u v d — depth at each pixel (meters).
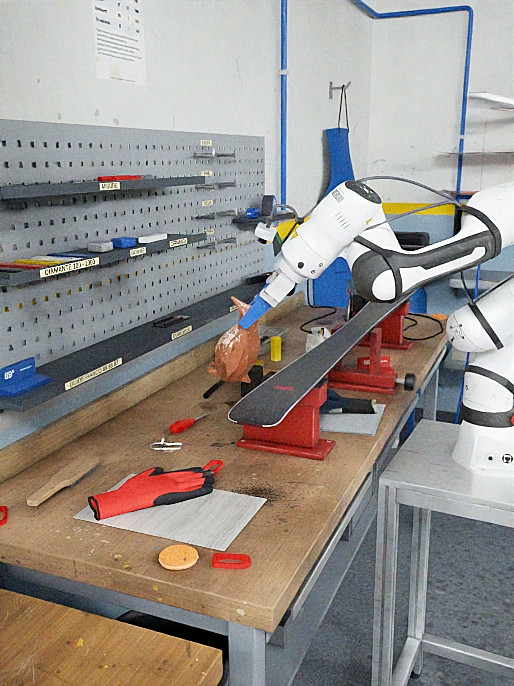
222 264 2.207
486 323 1.495
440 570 2.649
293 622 2.001
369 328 1.871
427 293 3.886
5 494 1.324
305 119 2.844
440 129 3.659
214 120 2.101
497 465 1.609
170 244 1.625
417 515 1.976
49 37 1.407
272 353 2.172
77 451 1.513
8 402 1.226
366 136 3.763
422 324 2.630
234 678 1.104
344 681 2.098
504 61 3.474
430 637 2.076
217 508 1.257
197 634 1.579
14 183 1.328
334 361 1.567
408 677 1.955
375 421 1.667
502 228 1.206
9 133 1.305
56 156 1.432
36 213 1.391
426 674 2.125
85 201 1.533
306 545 1.141
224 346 1.346
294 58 2.667
